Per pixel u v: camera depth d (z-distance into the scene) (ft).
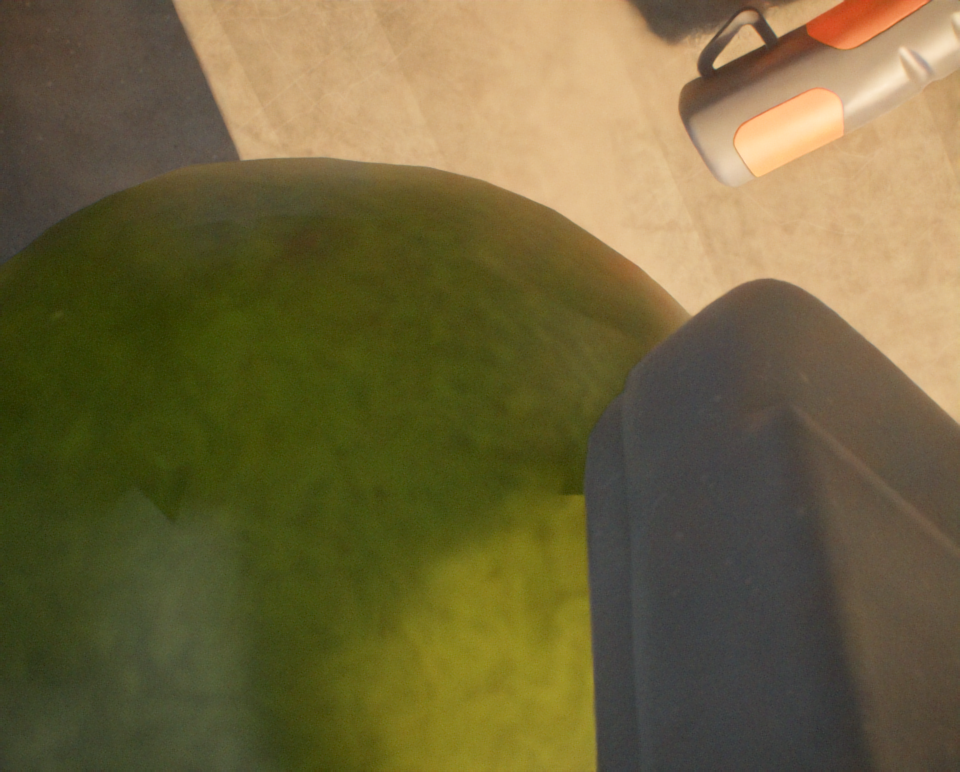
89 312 0.356
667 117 1.164
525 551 0.336
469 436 0.342
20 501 0.338
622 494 0.302
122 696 0.324
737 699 0.244
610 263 0.405
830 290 1.202
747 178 1.081
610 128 1.173
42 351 0.352
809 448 0.276
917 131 1.144
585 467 0.348
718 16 1.130
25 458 0.341
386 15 1.159
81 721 0.327
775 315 0.320
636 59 1.150
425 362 0.348
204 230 0.369
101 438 0.339
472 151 1.193
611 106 1.166
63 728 0.327
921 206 1.166
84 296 0.360
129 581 0.327
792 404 0.284
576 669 0.336
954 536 0.319
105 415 0.341
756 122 1.054
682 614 0.264
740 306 0.318
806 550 0.254
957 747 0.244
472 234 0.379
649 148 1.175
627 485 0.299
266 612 0.324
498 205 0.398
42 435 0.342
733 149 1.062
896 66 1.034
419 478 0.336
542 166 1.191
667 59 1.147
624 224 1.201
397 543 0.330
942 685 0.253
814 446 0.278
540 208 0.416
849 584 0.251
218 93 1.200
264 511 0.328
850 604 0.247
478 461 0.340
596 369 0.366
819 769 0.225
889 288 1.195
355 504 0.331
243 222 0.370
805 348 0.319
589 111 1.170
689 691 0.251
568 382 0.359
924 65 1.037
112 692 0.325
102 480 0.334
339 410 0.339
